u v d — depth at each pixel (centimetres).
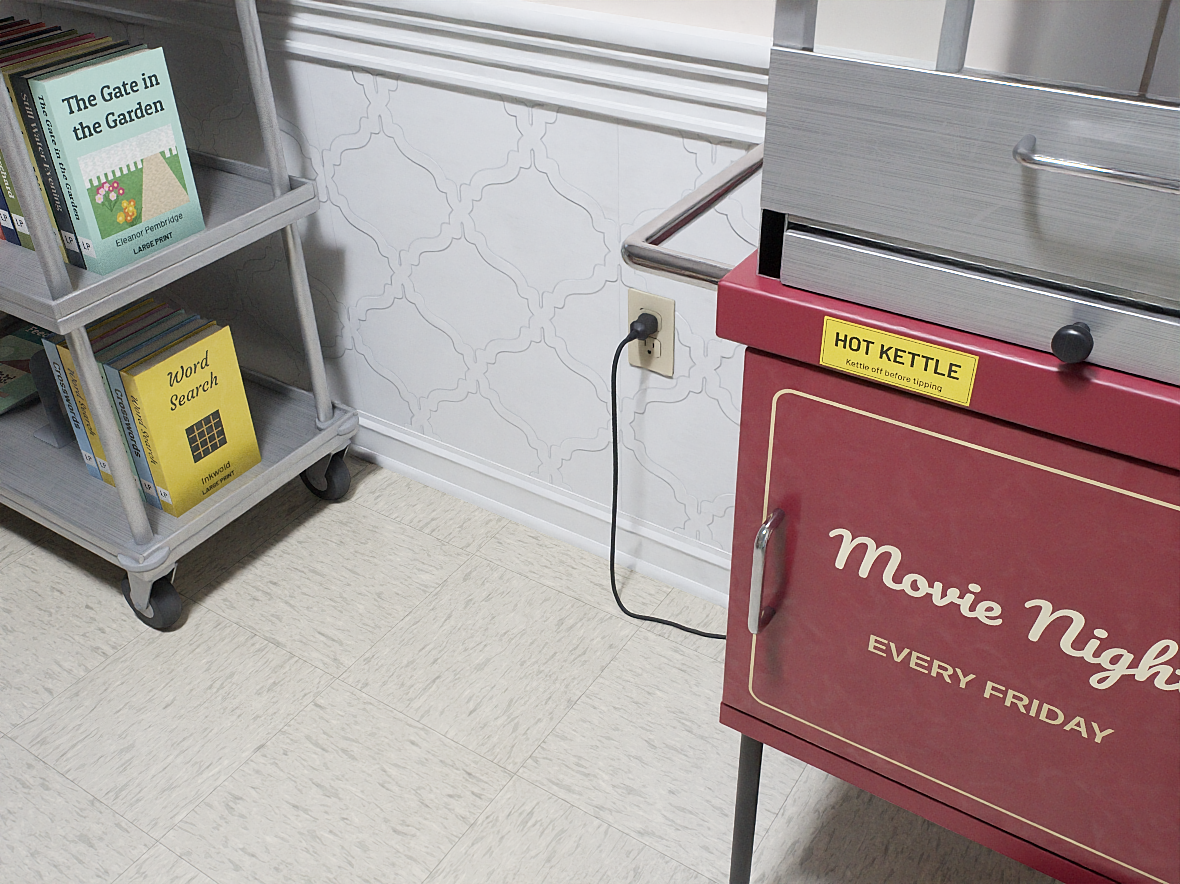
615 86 129.9
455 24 136.7
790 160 69.0
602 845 130.9
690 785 137.6
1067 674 75.8
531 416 167.5
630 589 166.8
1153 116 56.6
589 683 151.7
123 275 132.3
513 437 172.2
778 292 73.4
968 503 73.3
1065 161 57.2
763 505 83.3
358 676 153.5
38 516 159.1
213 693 151.4
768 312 73.9
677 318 142.6
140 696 151.2
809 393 75.9
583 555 173.4
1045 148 60.3
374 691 151.2
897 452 74.3
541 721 146.4
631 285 144.1
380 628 161.1
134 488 146.2
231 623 162.5
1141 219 59.4
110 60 130.4
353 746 143.6
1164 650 70.7
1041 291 64.5
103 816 135.5
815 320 72.2
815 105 66.3
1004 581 74.8
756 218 128.8
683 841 131.1
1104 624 72.2
